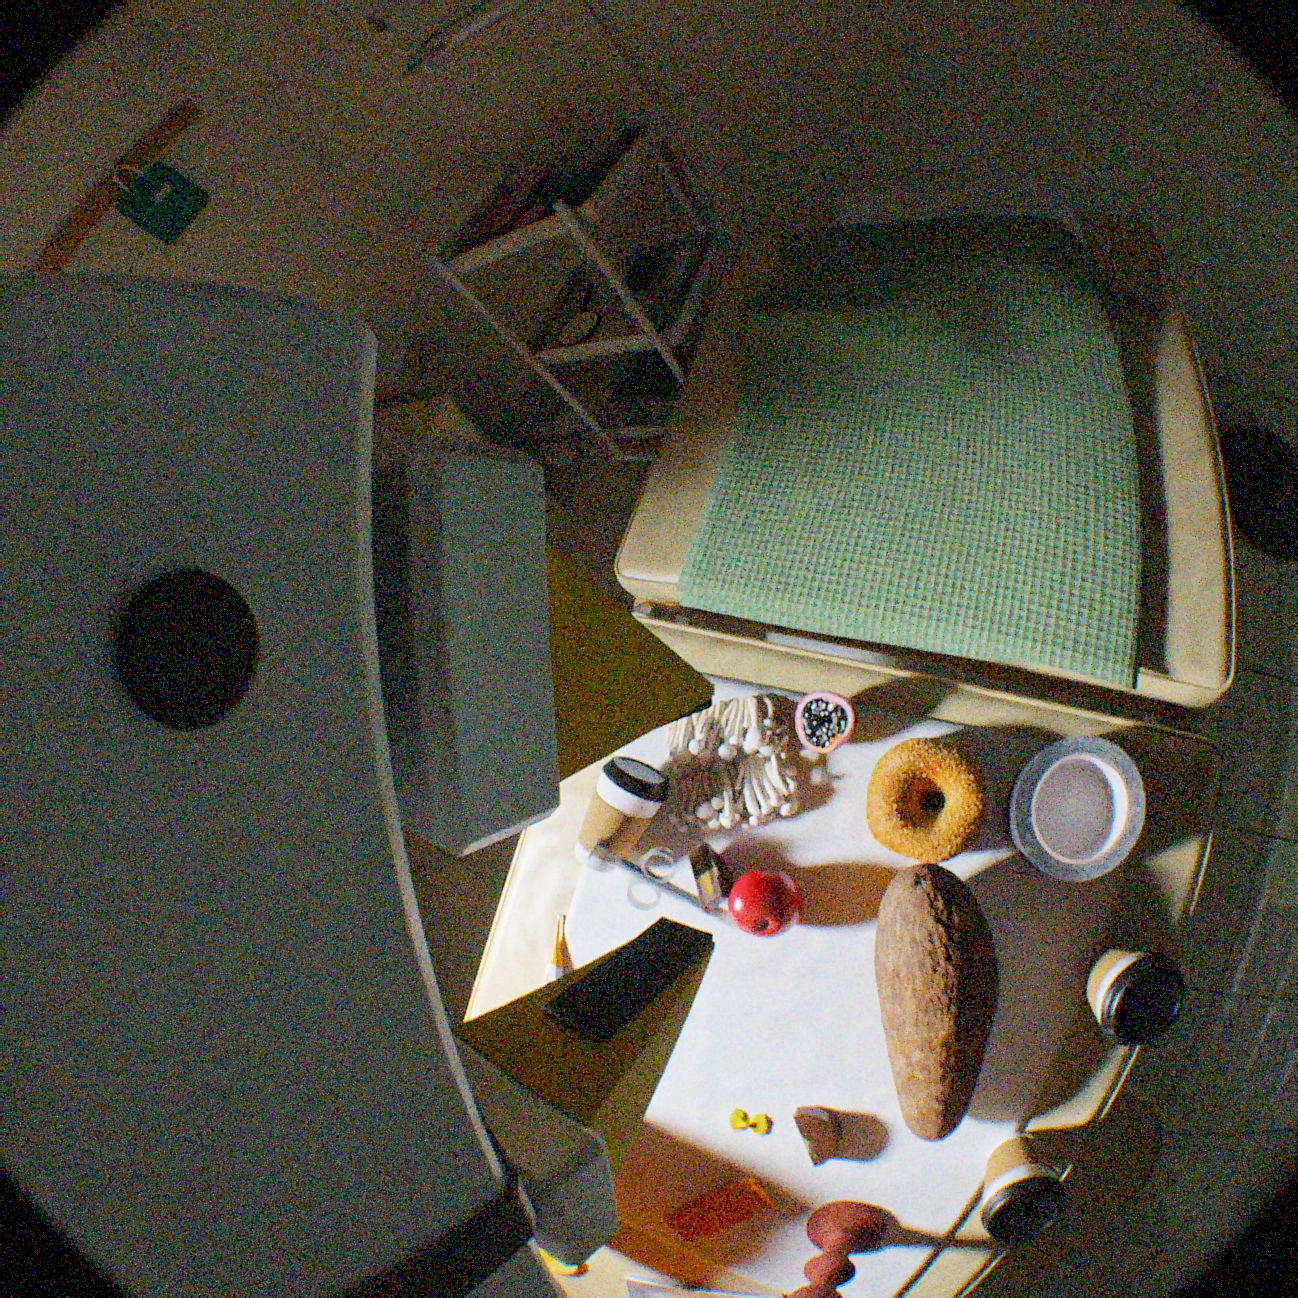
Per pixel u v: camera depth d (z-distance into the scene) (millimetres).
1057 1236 265
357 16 520
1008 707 403
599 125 869
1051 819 355
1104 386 395
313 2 441
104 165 466
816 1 455
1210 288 581
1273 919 515
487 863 1449
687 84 720
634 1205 386
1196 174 380
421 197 1162
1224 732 702
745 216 1048
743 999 427
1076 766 357
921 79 546
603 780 486
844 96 650
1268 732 638
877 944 346
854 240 522
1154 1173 421
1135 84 303
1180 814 298
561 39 639
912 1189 289
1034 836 322
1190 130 305
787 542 516
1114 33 231
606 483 1653
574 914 529
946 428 469
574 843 556
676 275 1014
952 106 575
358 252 1198
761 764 478
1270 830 582
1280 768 602
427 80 748
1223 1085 430
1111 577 362
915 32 450
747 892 406
